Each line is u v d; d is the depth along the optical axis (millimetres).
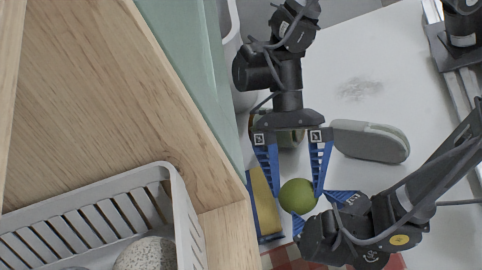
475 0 1193
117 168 657
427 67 1355
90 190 659
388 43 1427
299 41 1098
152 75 581
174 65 617
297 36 1090
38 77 565
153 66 575
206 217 720
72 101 589
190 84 646
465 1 1184
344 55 1447
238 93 1392
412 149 1250
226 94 812
